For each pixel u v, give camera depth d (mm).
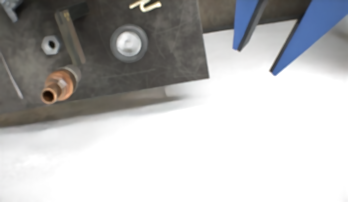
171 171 492
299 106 615
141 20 650
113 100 839
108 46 666
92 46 667
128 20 651
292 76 771
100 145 614
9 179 546
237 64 938
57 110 846
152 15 647
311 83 709
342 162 427
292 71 803
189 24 649
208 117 646
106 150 592
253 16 167
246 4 163
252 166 465
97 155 579
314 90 671
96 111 787
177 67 673
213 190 431
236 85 782
